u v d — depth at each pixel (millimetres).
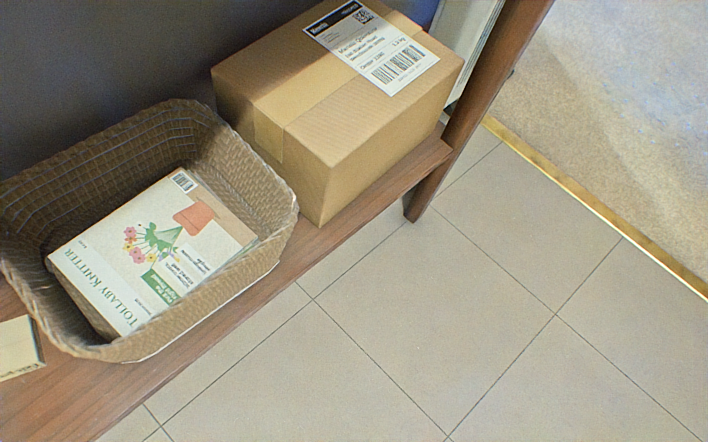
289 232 468
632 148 1002
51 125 519
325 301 778
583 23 1167
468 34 795
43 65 463
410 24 562
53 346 487
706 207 954
